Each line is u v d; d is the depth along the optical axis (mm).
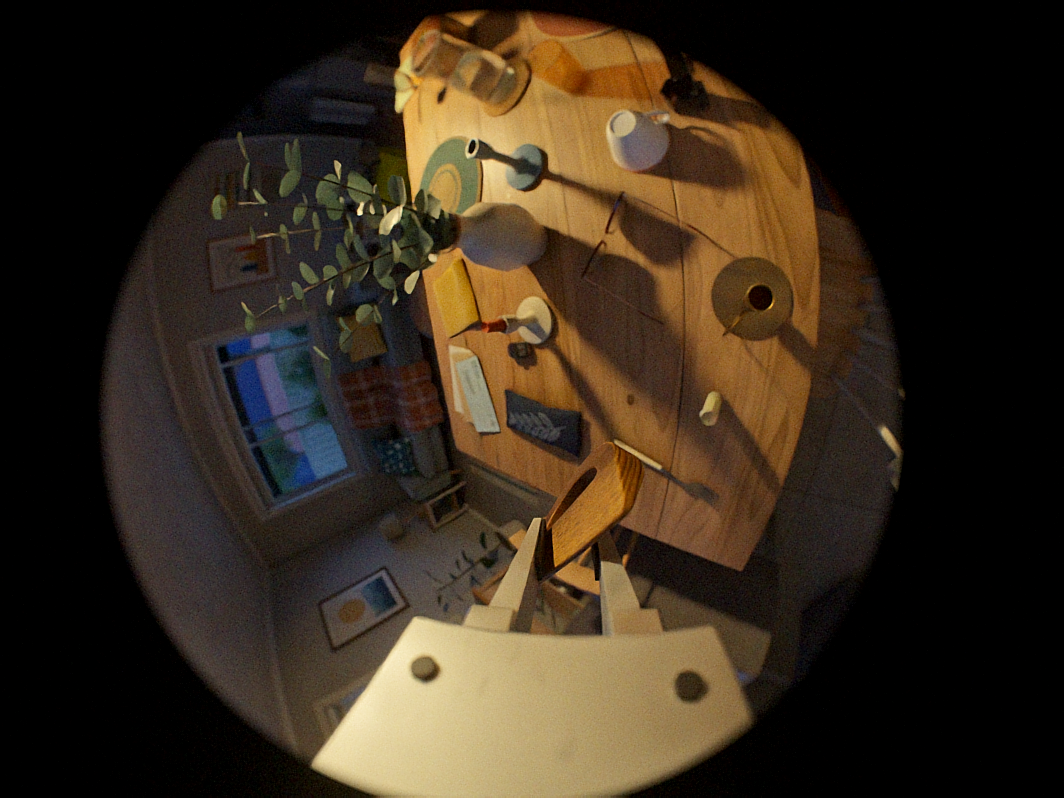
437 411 2345
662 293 320
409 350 2130
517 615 66
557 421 522
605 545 98
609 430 464
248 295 1708
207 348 1563
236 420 1845
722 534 342
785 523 715
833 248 232
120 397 673
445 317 733
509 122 359
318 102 1068
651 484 429
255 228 1574
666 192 256
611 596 69
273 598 1728
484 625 62
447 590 1932
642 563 733
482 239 341
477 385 720
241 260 1571
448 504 2961
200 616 758
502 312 568
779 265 194
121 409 672
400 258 330
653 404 386
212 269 1405
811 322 186
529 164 366
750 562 601
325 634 1482
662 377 362
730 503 324
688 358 323
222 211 130
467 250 361
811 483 618
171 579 685
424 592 1921
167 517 884
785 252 182
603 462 109
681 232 267
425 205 240
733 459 309
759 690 673
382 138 1906
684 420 354
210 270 1392
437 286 713
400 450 2402
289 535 2258
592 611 1103
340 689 1079
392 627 1603
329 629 1521
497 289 554
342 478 2664
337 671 1209
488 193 470
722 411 307
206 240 1288
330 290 198
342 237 2168
